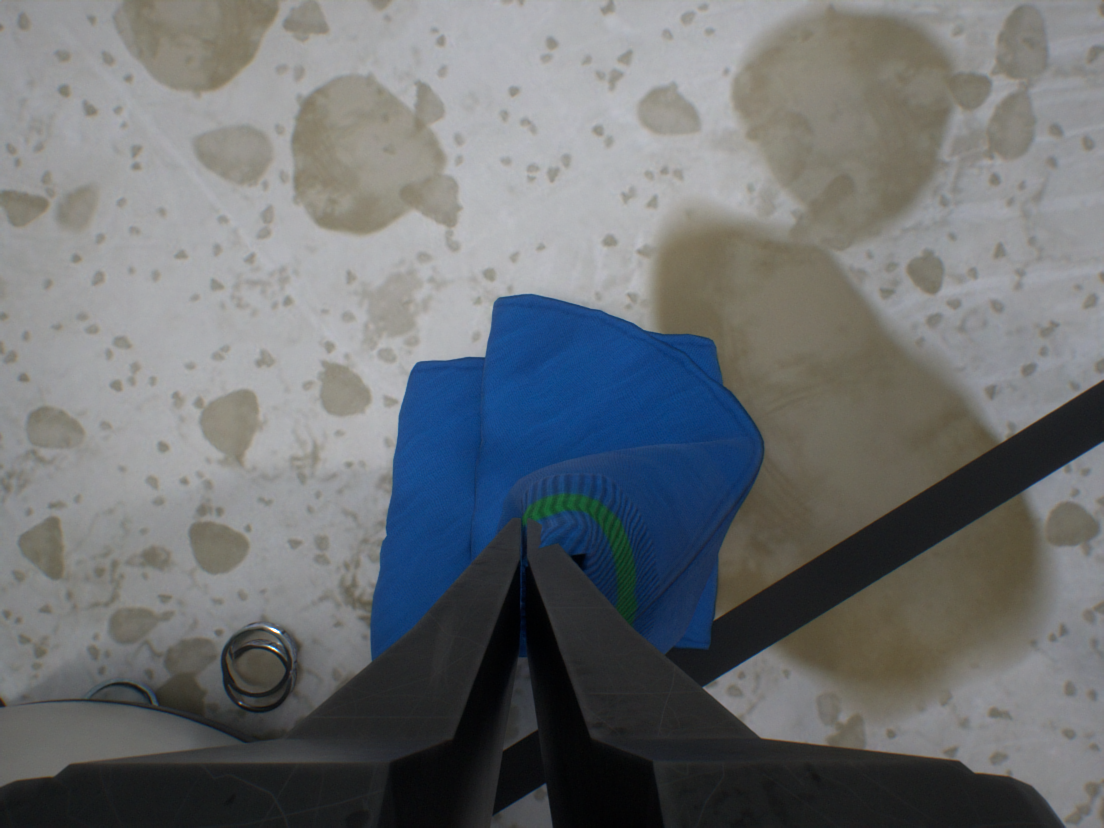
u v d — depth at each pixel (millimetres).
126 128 212
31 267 215
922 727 214
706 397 198
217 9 209
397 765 51
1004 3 203
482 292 211
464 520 207
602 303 210
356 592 217
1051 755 213
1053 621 211
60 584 220
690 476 160
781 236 208
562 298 211
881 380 209
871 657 213
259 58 210
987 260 206
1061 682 212
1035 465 209
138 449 217
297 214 212
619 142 208
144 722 165
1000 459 209
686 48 206
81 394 217
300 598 218
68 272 215
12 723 151
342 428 215
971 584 211
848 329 209
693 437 198
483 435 200
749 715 215
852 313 208
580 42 207
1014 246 206
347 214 211
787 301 209
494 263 211
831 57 205
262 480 216
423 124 209
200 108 211
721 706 74
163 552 218
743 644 214
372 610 207
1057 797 214
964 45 204
